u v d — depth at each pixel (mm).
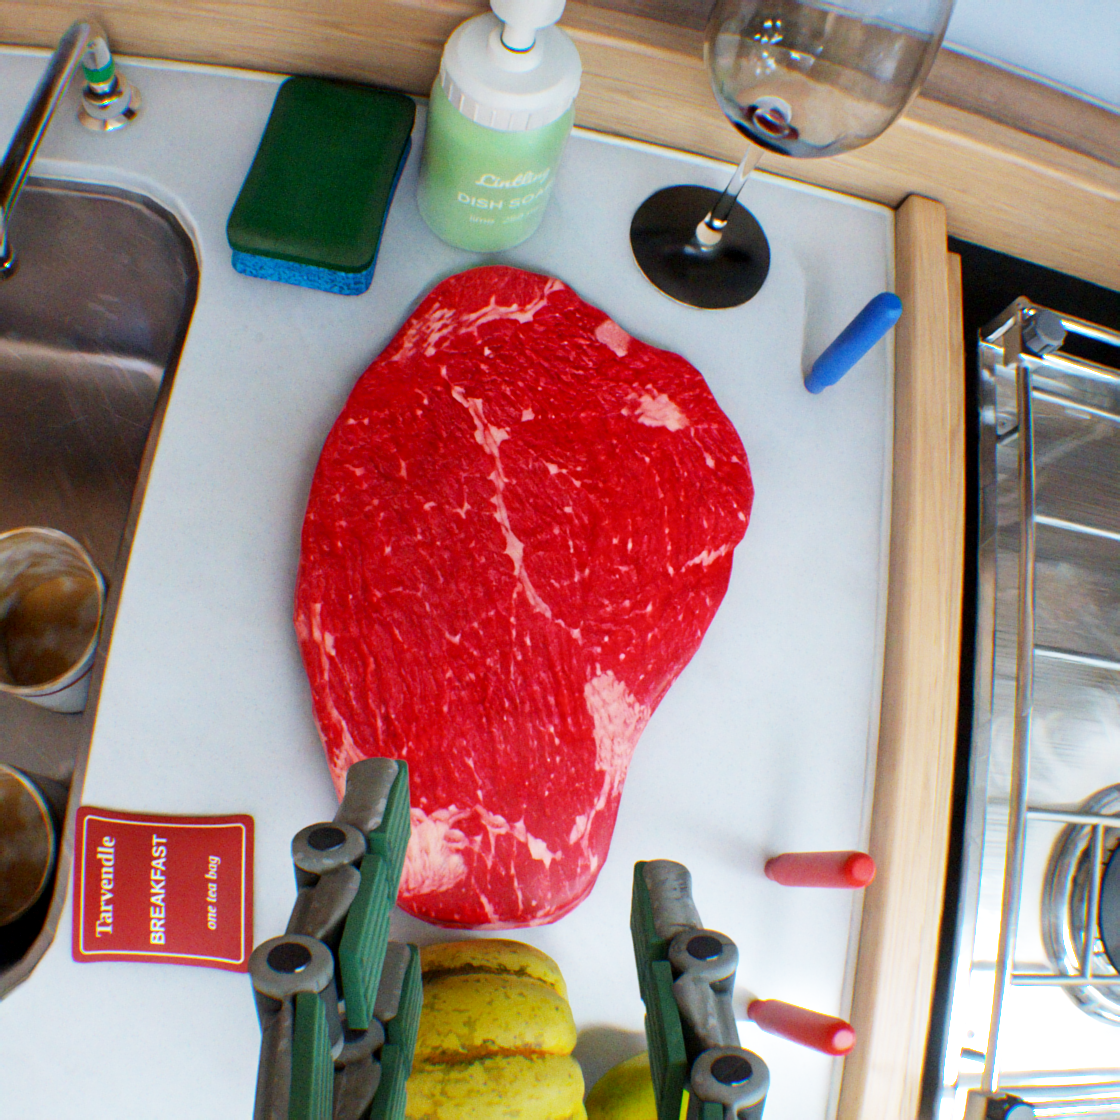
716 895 440
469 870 408
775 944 439
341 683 418
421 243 489
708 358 501
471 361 460
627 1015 421
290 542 444
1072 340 823
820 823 456
